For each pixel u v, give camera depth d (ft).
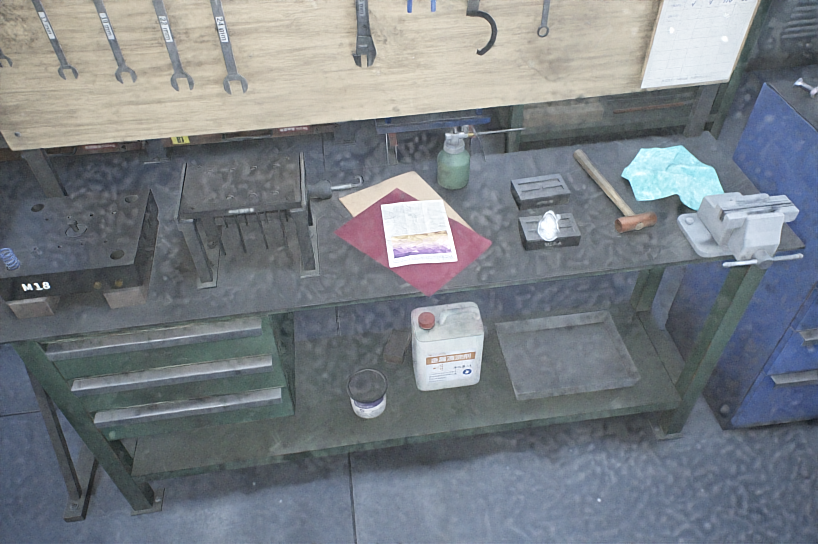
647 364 6.406
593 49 4.792
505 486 6.241
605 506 6.088
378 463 6.436
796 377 5.800
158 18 4.111
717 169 5.253
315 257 4.621
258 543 5.918
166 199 5.144
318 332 7.626
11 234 4.356
